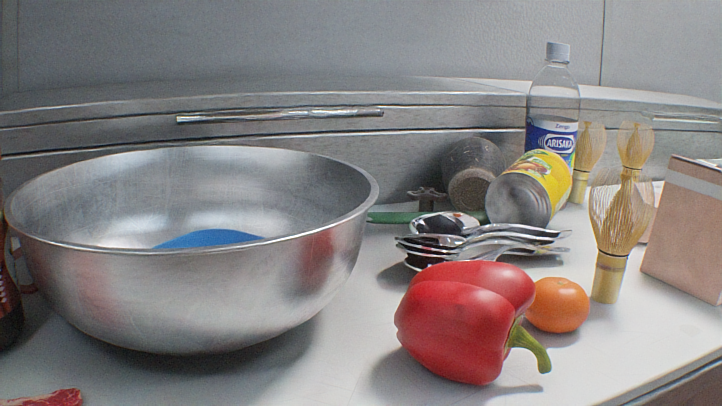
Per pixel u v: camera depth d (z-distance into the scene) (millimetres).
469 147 717
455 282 359
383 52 1016
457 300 343
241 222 542
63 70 810
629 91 1111
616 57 1235
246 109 661
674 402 379
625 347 403
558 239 571
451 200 696
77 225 462
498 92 787
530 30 1121
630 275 538
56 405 292
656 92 1210
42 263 307
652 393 365
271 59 943
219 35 896
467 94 765
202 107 636
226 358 380
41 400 293
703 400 435
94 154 596
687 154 989
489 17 1076
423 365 366
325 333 422
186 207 540
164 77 882
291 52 952
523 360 390
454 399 346
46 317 408
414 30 1025
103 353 370
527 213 597
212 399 334
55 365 347
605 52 1214
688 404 427
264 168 538
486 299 340
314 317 445
